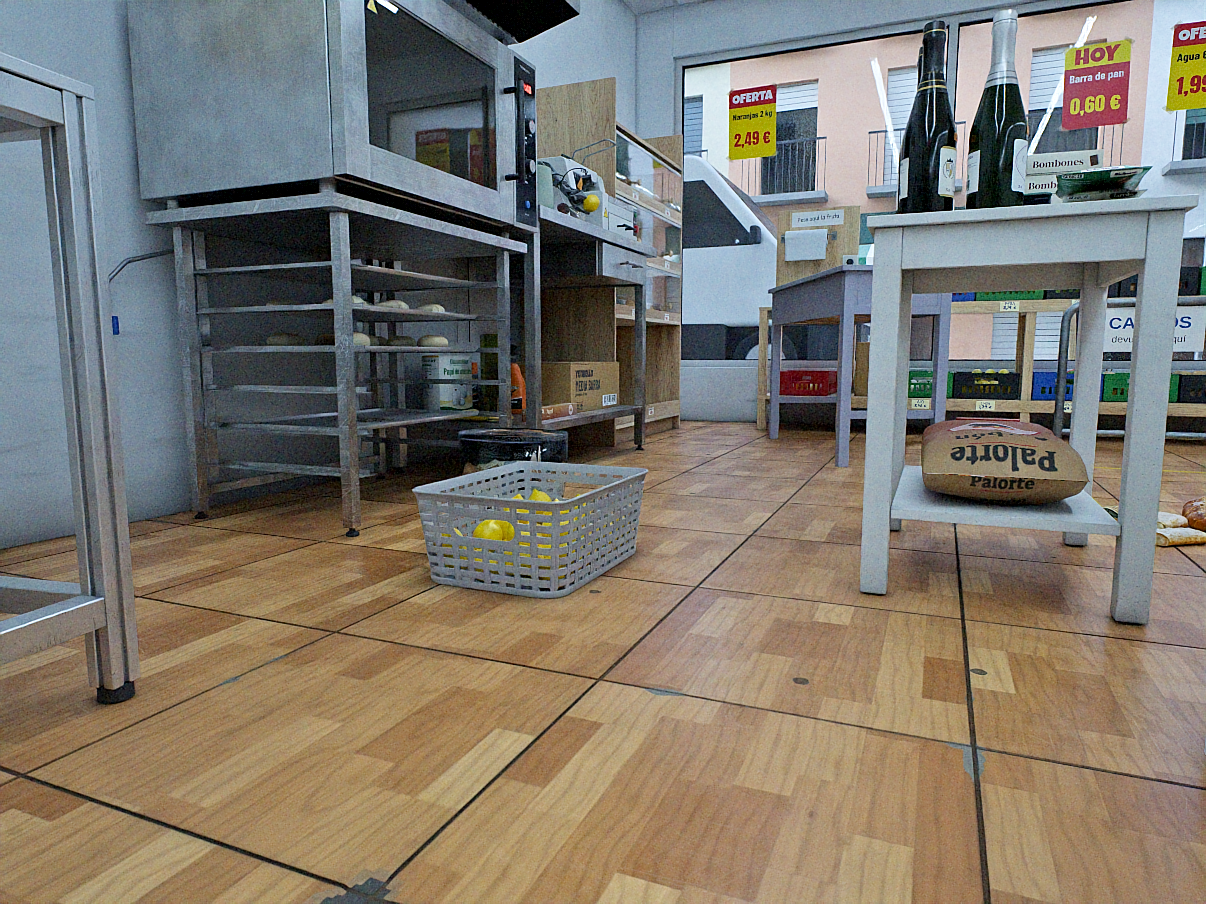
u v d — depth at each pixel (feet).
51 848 2.213
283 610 4.279
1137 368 3.885
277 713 3.046
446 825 2.331
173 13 5.873
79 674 3.421
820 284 10.376
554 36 12.954
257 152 5.703
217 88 5.785
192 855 2.181
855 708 3.086
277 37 5.508
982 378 14.390
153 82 6.038
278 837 2.262
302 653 3.661
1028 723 2.957
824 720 2.994
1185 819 2.346
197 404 6.578
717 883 2.064
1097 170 3.926
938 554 5.465
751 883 2.063
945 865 2.135
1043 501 4.412
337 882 2.079
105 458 3.027
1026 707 3.092
